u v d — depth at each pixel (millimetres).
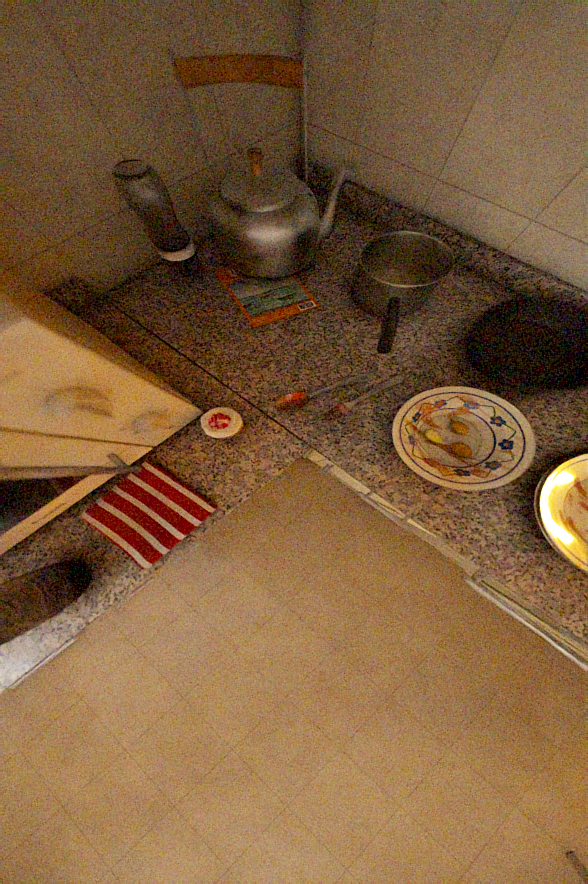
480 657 1028
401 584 1105
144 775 941
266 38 343
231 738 967
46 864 880
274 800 917
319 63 374
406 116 365
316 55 369
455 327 439
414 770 934
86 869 875
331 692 1003
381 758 945
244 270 443
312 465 1257
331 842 885
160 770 944
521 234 396
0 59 241
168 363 427
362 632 1057
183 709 994
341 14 323
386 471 371
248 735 969
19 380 161
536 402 398
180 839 892
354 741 960
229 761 949
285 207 360
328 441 385
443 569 1119
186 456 382
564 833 883
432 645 1041
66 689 1017
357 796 917
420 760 942
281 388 411
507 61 280
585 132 287
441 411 381
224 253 433
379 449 380
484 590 485
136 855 883
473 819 896
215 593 1106
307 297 459
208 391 411
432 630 1056
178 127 358
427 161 392
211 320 450
